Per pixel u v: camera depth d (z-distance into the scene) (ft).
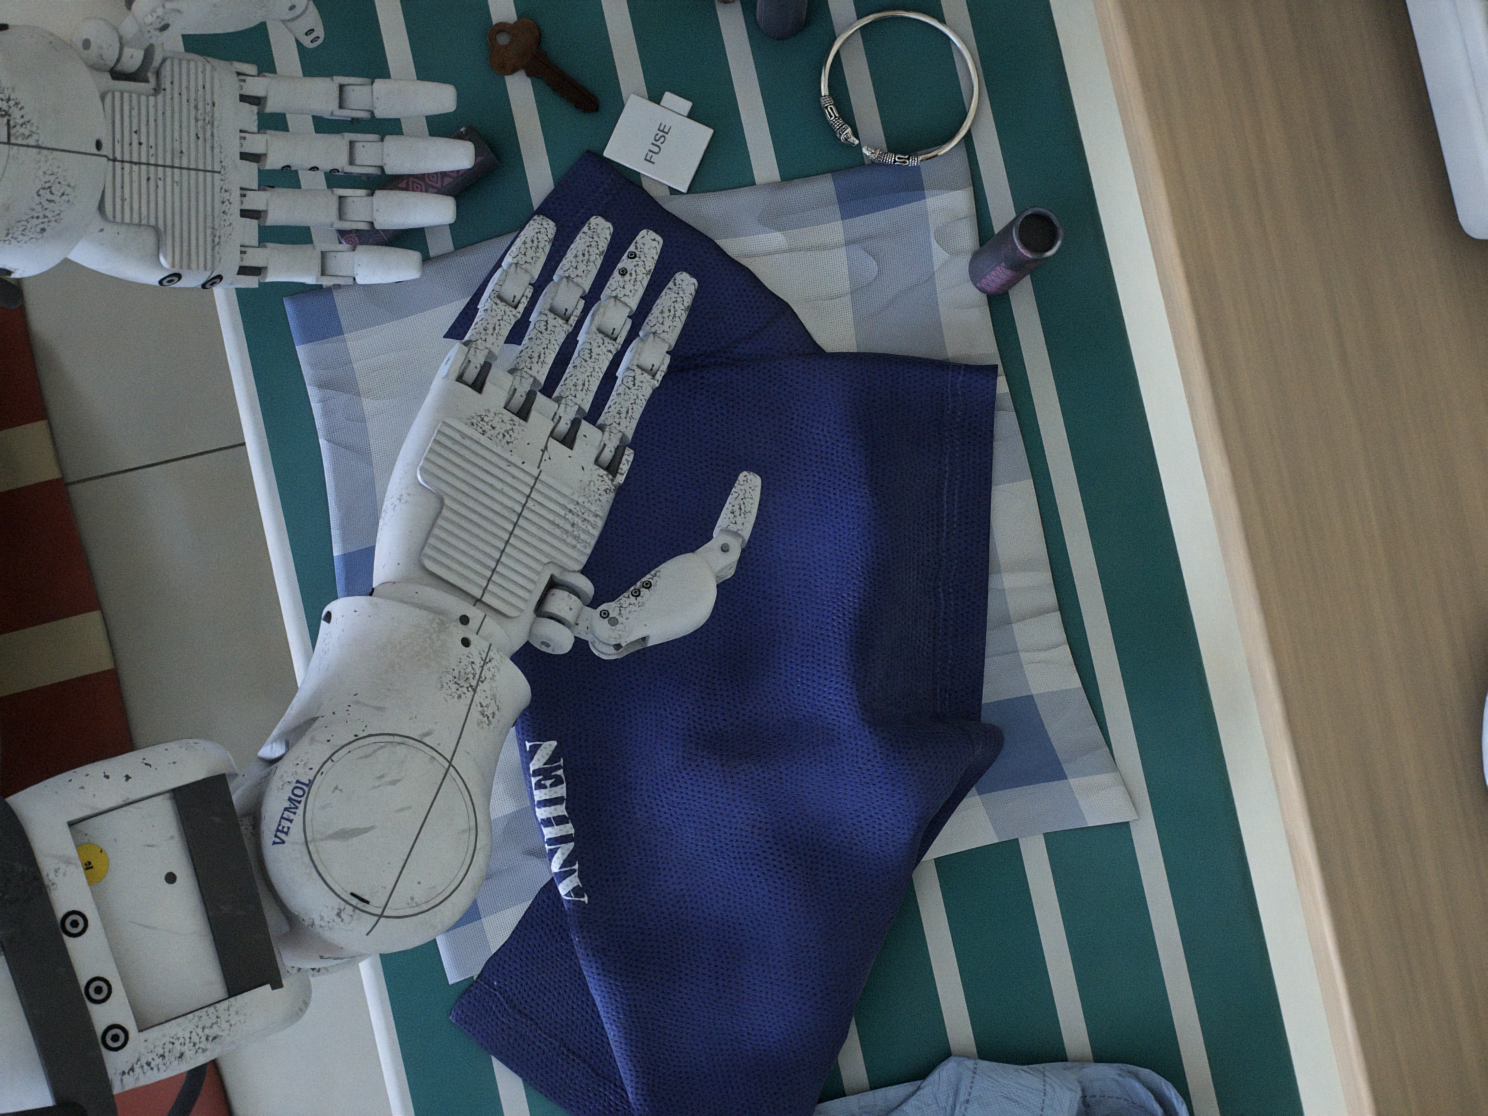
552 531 2.694
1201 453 1.463
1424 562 1.417
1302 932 4.355
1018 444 2.996
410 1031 2.969
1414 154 1.426
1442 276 1.423
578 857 2.939
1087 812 2.980
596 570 2.975
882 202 3.007
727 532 2.767
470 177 2.960
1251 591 1.418
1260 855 4.578
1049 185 3.012
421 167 2.715
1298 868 1.447
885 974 2.975
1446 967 1.408
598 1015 2.963
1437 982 1.408
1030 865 2.981
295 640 2.990
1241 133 1.425
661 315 2.875
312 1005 5.640
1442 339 1.422
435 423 2.676
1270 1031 2.975
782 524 2.972
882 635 2.913
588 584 2.705
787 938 2.909
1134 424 3.001
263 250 2.666
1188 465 4.453
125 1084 2.255
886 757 2.872
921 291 3.004
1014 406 3.001
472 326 2.773
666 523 2.978
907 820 2.892
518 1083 2.967
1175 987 2.976
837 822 2.914
